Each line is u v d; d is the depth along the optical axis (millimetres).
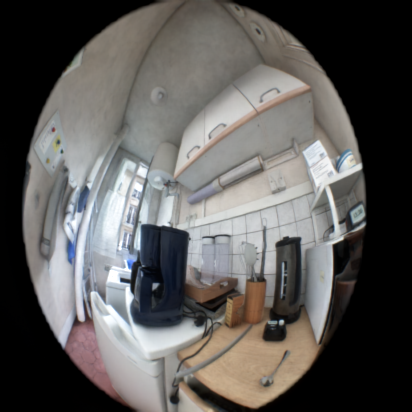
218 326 287
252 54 321
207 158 678
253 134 451
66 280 296
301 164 350
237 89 502
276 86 229
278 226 434
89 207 759
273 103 258
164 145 1491
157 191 2138
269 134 412
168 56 483
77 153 379
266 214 509
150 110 1091
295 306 165
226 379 59
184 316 295
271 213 484
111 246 1250
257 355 98
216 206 865
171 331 219
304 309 148
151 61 495
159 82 760
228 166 713
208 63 564
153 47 342
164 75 689
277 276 291
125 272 731
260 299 280
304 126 242
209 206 932
